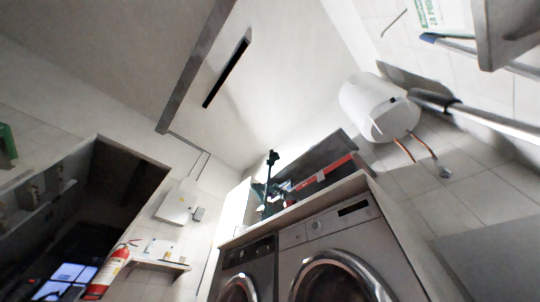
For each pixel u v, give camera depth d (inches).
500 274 25.16
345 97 59.36
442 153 40.18
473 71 25.46
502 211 28.76
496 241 27.04
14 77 70.66
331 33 75.60
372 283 18.77
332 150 60.15
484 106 28.35
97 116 85.39
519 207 27.67
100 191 162.45
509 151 30.46
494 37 12.80
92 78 89.01
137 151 90.03
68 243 192.79
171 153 104.01
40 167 62.32
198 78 89.11
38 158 62.72
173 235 80.26
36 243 112.51
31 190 66.66
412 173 42.77
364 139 61.28
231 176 130.50
